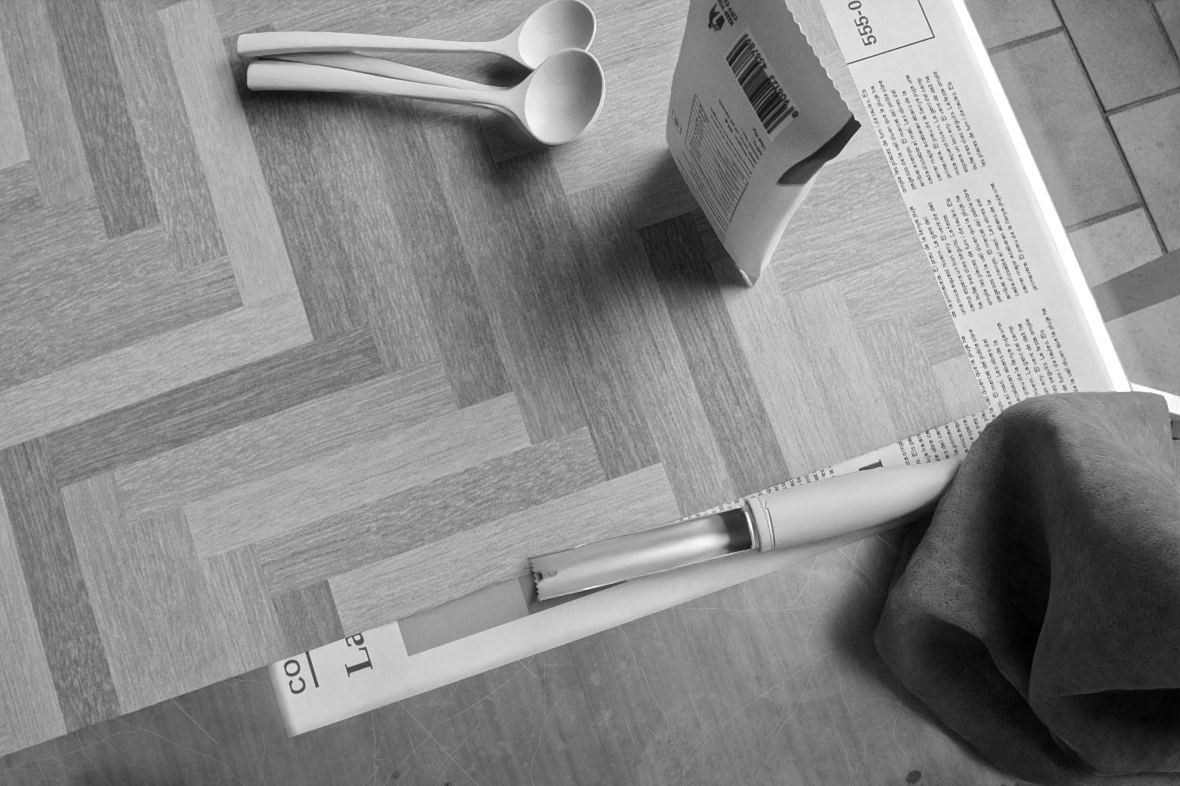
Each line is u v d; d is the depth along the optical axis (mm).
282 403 409
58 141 426
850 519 381
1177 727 359
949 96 430
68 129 427
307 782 390
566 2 421
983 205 423
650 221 420
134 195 422
